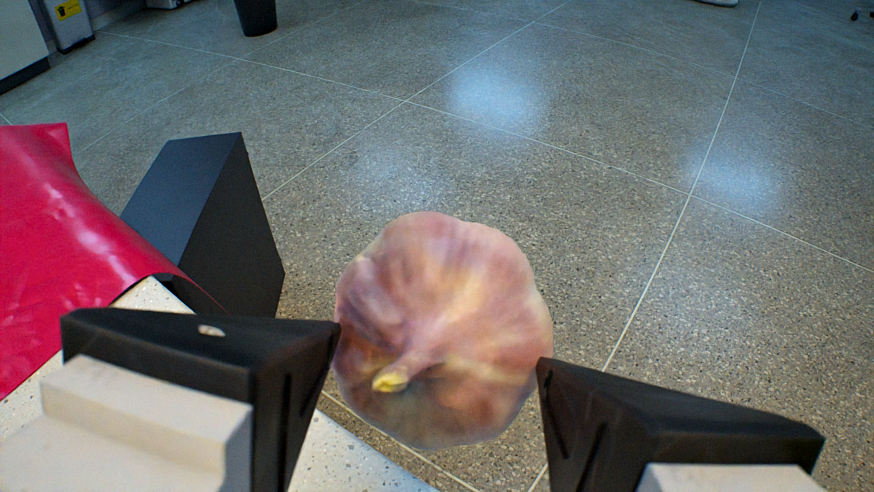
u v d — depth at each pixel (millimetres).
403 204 1551
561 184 1583
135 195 918
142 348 51
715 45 2471
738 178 1571
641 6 2940
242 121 2020
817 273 1230
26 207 388
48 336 278
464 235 118
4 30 2650
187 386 51
